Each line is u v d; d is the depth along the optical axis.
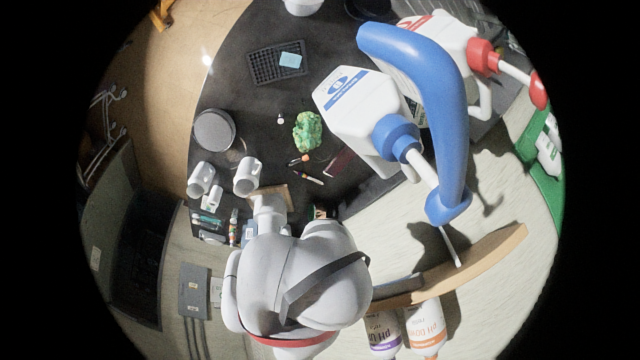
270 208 0.470
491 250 0.085
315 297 0.074
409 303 0.146
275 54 0.195
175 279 0.921
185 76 0.560
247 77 0.220
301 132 0.313
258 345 0.730
